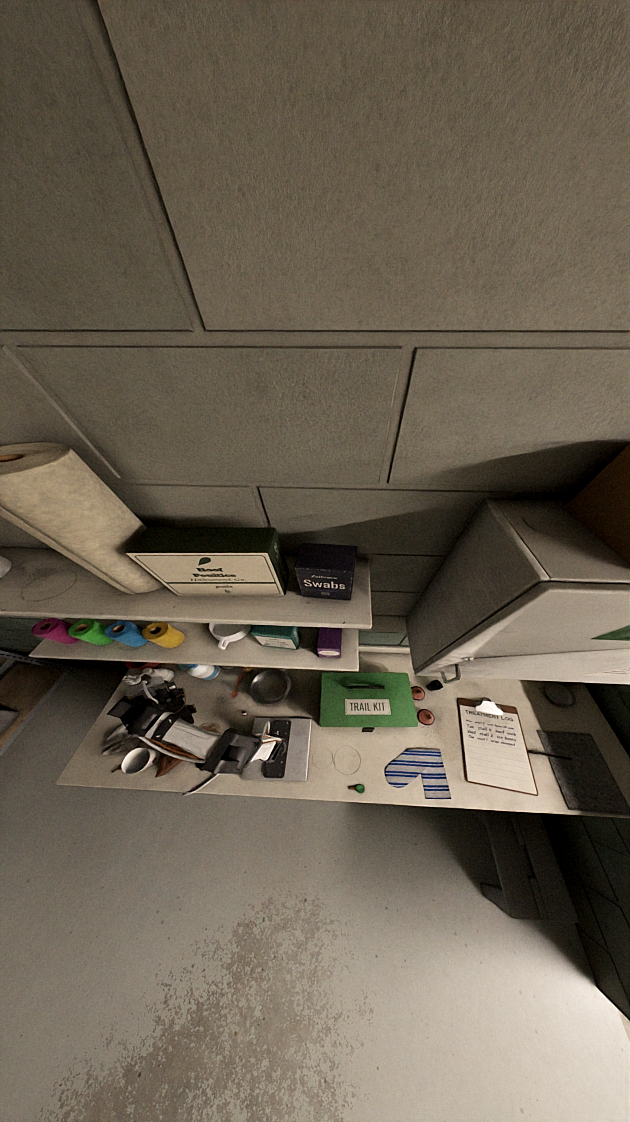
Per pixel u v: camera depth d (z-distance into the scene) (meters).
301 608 0.473
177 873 1.260
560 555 0.316
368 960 1.090
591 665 0.560
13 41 0.146
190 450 0.363
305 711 1.052
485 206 0.185
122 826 1.376
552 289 0.218
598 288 0.216
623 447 0.333
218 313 0.239
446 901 1.200
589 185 0.176
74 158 0.175
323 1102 0.893
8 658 1.562
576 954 1.100
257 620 0.454
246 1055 0.950
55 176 0.182
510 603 0.346
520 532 0.349
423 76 0.149
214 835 1.352
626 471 0.308
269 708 1.060
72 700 1.827
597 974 1.046
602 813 0.836
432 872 1.262
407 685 1.014
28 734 1.679
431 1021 0.996
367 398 0.296
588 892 1.099
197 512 0.472
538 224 0.190
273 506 0.451
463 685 1.125
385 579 0.657
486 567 0.398
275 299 0.230
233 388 0.293
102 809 1.424
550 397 0.288
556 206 0.183
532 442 0.333
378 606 0.805
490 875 1.255
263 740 0.711
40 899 1.204
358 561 0.563
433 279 0.216
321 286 0.222
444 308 0.230
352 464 0.372
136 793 1.471
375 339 0.253
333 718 0.931
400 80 0.150
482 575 0.408
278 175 0.178
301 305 0.232
